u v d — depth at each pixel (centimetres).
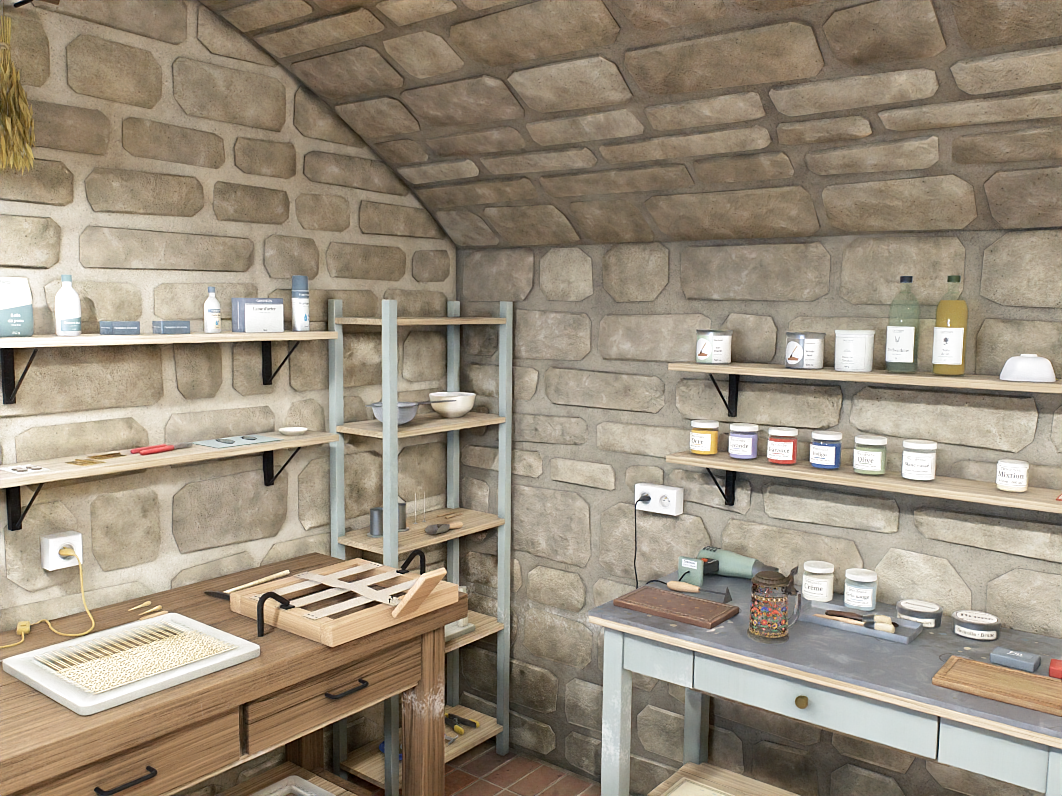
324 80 281.3
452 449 352.2
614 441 313.3
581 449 324.2
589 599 326.9
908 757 260.6
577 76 242.1
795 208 258.3
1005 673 205.4
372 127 299.4
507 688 347.0
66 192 235.5
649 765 314.8
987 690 196.2
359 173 310.8
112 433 249.9
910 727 202.9
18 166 212.1
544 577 336.8
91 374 243.9
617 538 315.3
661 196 277.6
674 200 275.8
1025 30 184.4
